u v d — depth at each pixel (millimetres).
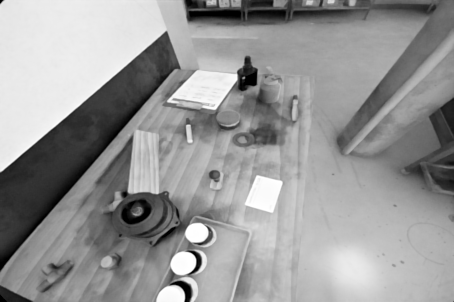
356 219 1469
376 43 3033
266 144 637
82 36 551
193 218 458
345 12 3859
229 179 568
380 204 1524
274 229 473
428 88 1084
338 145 1901
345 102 2270
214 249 453
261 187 542
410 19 3440
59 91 525
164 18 1032
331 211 1519
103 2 589
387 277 1245
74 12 520
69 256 473
